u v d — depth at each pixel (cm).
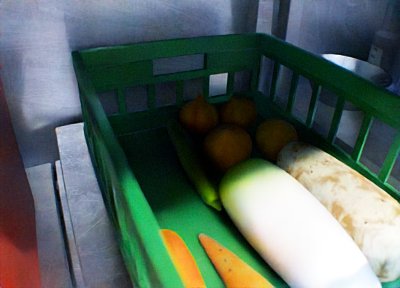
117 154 24.6
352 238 31.4
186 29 64.3
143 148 54.0
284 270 30.3
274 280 33.3
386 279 29.9
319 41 81.4
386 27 90.1
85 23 55.1
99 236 38.7
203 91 60.8
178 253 31.6
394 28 92.3
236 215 35.4
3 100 37.8
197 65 69.8
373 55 77.7
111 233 39.2
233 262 32.4
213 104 63.0
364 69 77.1
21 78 54.8
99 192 45.5
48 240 42.9
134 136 57.1
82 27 55.2
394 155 39.1
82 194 45.0
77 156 52.7
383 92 38.5
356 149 45.1
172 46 53.0
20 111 57.8
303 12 74.4
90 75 49.5
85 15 54.4
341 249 28.2
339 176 36.1
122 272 34.5
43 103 59.1
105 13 55.7
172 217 41.0
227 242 37.8
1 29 49.1
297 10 66.1
